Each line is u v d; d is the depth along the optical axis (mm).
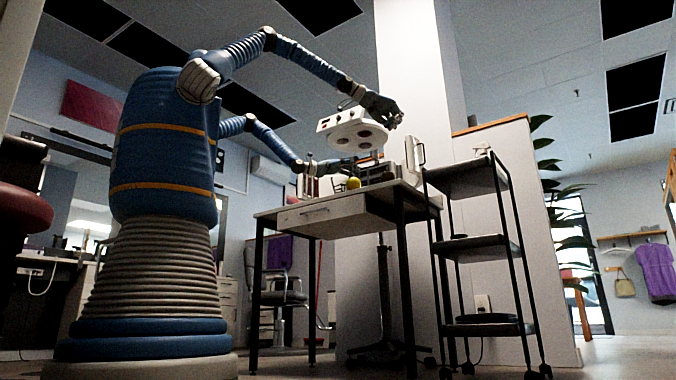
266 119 5497
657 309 6641
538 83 4828
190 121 1461
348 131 2272
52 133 4047
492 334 1387
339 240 2861
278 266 5312
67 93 4224
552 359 1939
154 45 4038
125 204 1357
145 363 1108
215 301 1437
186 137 1431
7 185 881
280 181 6658
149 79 1500
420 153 2091
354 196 1778
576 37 4068
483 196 2355
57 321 3711
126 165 1375
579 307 4843
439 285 2356
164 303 1242
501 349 2076
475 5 3635
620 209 7324
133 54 4162
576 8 3694
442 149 2595
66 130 4144
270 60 4313
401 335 2403
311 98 5039
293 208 1978
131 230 1353
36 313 3591
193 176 1409
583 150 6714
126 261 1287
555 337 1957
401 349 2259
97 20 3701
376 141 2400
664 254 6582
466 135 2526
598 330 7122
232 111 5279
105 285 1280
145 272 1268
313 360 2218
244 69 4455
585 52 4294
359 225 1983
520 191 2243
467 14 3739
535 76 4691
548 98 5151
